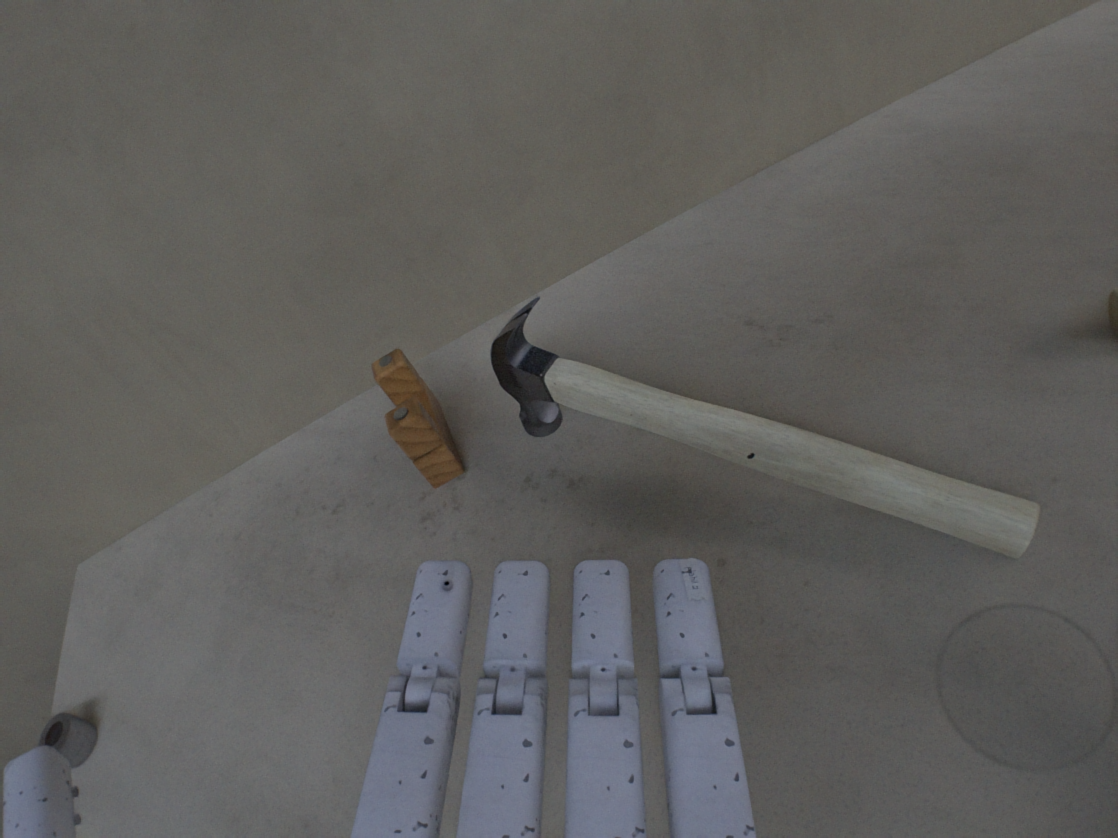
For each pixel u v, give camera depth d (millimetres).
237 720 366
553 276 533
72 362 430
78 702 422
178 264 420
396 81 402
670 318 457
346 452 490
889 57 512
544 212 496
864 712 258
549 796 281
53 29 313
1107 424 293
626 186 506
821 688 271
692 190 529
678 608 151
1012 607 261
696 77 470
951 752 236
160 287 425
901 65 521
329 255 456
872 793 238
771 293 438
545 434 422
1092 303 339
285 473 502
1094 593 250
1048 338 337
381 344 515
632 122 475
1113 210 375
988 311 363
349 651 371
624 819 114
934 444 324
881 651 271
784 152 536
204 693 388
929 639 266
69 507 496
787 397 377
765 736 266
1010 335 347
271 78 374
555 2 405
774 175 527
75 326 417
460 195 464
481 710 134
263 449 533
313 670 371
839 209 470
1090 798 207
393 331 512
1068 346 329
